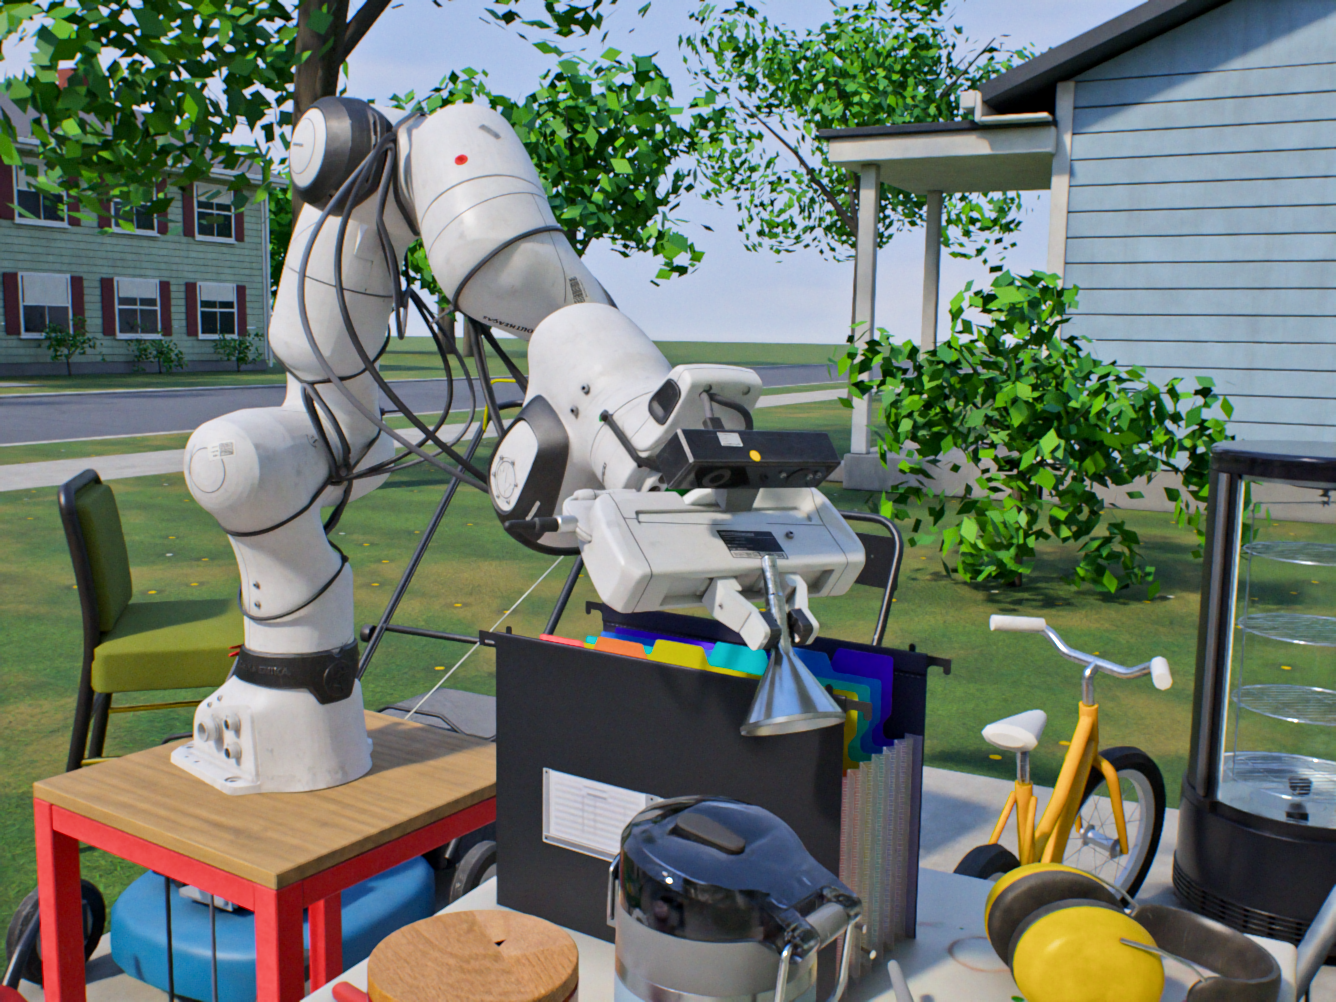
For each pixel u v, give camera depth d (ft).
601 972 2.924
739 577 2.621
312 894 3.703
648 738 2.937
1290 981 2.939
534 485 2.945
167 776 4.334
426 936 2.238
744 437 2.563
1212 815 8.259
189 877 3.816
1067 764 7.602
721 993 1.509
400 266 4.101
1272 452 7.839
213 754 4.404
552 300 3.366
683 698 2.871
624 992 1.582
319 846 3.768
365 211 3.673
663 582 2.459
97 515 9.361
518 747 3.165
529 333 3.453
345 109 3.546
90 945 7.673
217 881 3.739
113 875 9.015
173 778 4.316
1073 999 2.614
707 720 2.840
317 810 4.050
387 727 4.907
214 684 9.374
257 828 3.896
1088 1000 2.613
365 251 3.943
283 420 4.058
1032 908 2.841
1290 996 2.873
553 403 2.970
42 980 7.392
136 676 9.213
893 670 3.068
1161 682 7.135
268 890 3.599
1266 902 7.993
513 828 3.203
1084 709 7.788
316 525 4.130
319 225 3.221
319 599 4.202
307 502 4.080
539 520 2.481
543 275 3.330
